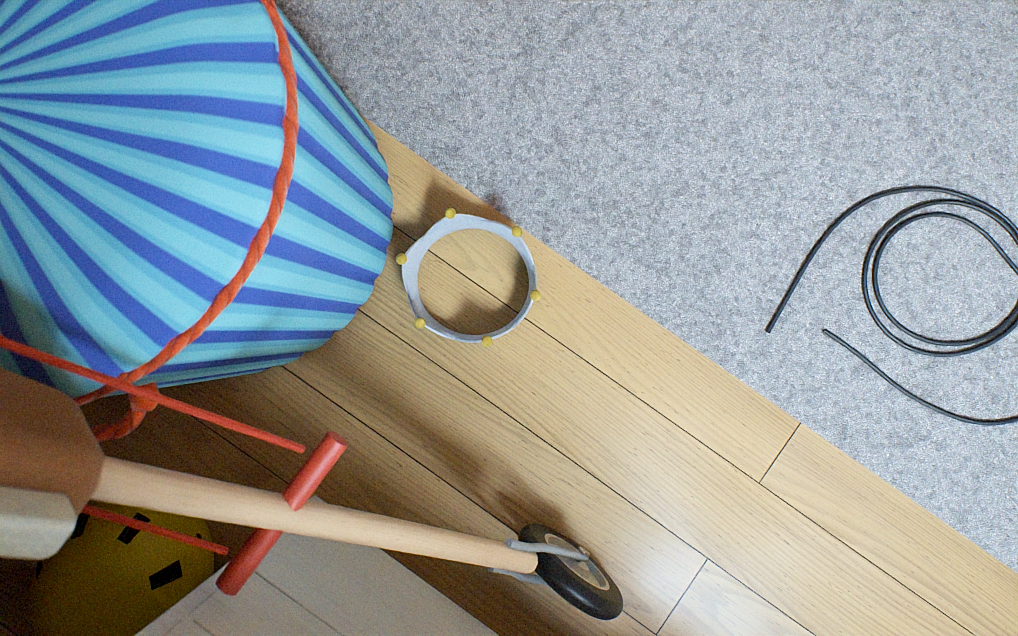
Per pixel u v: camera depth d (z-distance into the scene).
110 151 0.530
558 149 1.047
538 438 1.030
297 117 0.581
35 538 0.408
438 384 1.034
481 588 1.022
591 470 1.028
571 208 1.043
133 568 0.909
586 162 1.046
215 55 0.543
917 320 1.036
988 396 1.031
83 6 0.534
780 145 1.046
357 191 0.821
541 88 1.050
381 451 1.030
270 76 0.557
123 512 0.943
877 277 1.038
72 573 0.896
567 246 1.041
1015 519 1.024
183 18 0.538
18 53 0.529
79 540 0.914
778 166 1.045
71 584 0.893
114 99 0.532
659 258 1.040
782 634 1.019
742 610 1.020
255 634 0.607
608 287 1.039
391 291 1.039
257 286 0.625
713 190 1.044
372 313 1.038
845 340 1.035
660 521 1.025
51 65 0.530
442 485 1.028
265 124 0.554
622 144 1.047
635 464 1.028
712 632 1.019
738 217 1.042
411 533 0.706
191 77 0.536
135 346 0.546
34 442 0.424
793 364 1.034
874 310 1.036
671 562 1.023
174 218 0.534
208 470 1.030
